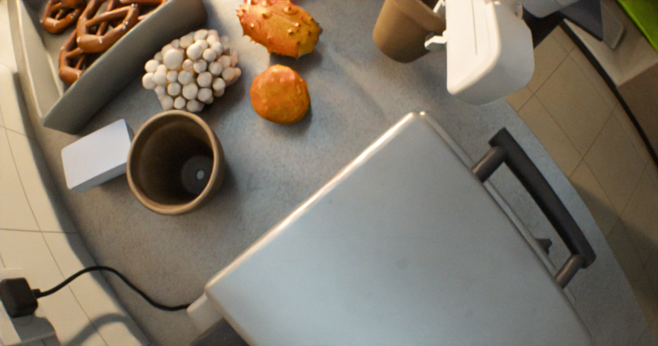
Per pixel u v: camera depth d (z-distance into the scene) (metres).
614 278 0.421
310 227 0.261
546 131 1.408
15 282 0.210
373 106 0.460
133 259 0.422
